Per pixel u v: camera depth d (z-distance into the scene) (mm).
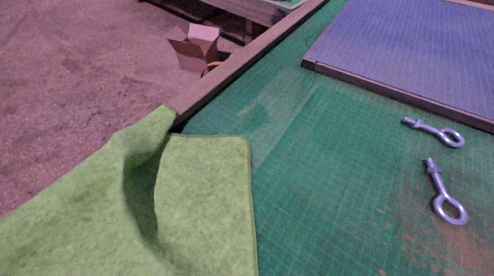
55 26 1757
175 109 251
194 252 169
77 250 169
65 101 1193
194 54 1274
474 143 255
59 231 170
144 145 206
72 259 165
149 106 1182
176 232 179
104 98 1217
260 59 357
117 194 166
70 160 951
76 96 1221
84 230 177
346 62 323
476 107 265
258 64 347
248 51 339
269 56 363
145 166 217
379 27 404
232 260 168
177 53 1315
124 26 1790
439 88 288
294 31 425
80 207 180
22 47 1539
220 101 288
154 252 153
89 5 2049
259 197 211
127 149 189
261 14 1162
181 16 1945
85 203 183
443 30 403
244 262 168
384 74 306
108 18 1879
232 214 191
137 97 1230
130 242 174
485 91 286
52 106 1165
